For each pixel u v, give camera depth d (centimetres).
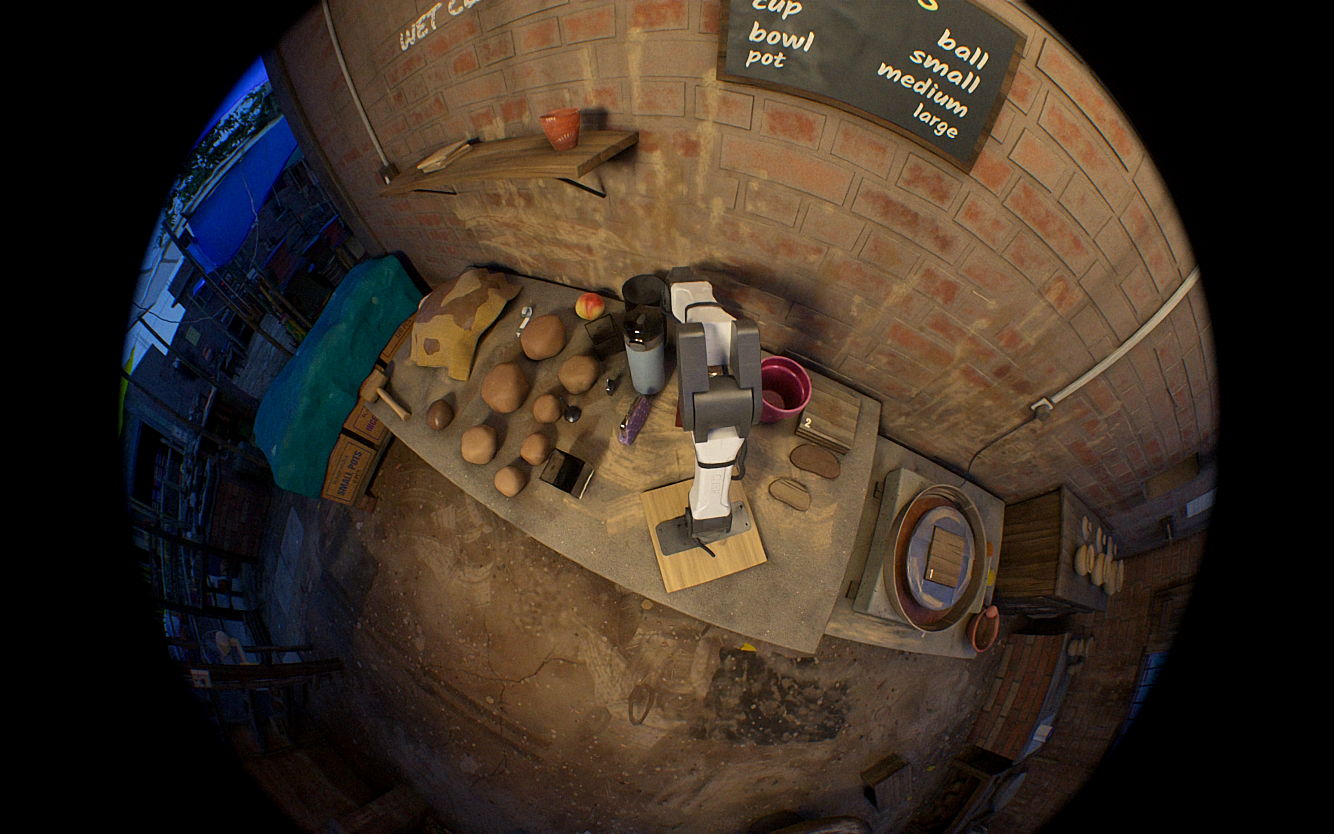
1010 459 64.8
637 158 49.2
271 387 77.8
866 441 74.4
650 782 88.2
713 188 50.3
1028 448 56.1
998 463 70.4
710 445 38.7
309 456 88.0
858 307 59.5
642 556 64.8
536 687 109.1
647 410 74.9
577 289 98.1
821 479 70.8
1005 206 22.1
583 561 64.2
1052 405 40.6
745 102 32.0
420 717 90.5
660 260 74.1
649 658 117.7
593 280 91.0
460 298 78.5
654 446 74.3
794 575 62.5
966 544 61.2
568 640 120.1
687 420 35.0
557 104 39.5
